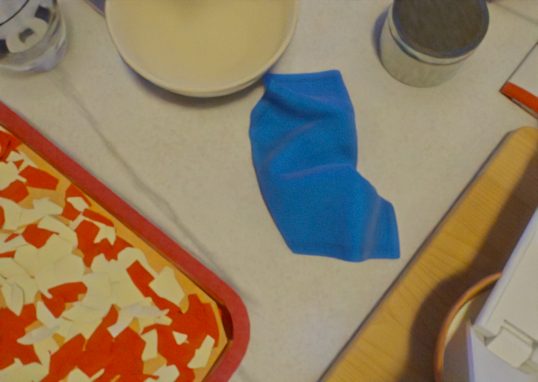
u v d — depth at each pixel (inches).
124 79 15.76
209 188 14.81
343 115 14.16
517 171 14.26
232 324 11.77
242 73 14.98
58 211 12.71
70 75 15.79
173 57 15.48
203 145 15.18
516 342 10.88
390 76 15.83
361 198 12.53
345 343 13.65
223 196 14.75
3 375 11.60
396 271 14.18
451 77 15.83
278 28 15.04
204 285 11.86
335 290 14.03
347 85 15.74
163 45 15.47
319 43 16.14
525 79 15.53
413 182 14.89
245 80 13.24
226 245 14.36
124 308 12.05
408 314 13.18
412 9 14.14
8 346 11.77
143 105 15.52
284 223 13.87
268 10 15.44
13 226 12.48
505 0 16.60
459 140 15.26
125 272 12.29
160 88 15.68
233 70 15.29
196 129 15.32
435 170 14.99
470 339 10.93
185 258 11.99
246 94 15.64
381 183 14.88
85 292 12.14
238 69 15.23
